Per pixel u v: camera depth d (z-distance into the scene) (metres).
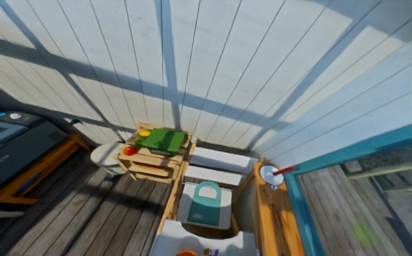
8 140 0.825
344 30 0.391
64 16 0.462
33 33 0.528
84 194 1.209
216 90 0.639
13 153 0.860
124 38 0.496
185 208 0.838
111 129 1.138
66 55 0.591
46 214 1.067
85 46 0.544
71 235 1.008
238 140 1.000
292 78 0.536
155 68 0.584
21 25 0.508
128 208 1.193
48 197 1.147
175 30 0.451
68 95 0.828
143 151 0.865
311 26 0.395
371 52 0.427
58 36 0.524
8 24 0.512
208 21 0.418
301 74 0.518
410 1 0.329
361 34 0.394
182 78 0.608
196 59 0.525
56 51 0.581
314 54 0.454
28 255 0.903
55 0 0.427
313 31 0.403
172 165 0.831
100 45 0.531
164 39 0.480
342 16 0.367
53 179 1.250
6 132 0.814
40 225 1.016
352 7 0.351
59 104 0.927
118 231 1.071
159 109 0.820
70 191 1.206
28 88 0.825
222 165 0.847
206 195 0.917
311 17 0.378
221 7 0.386
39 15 0.471
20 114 0.925
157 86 0.668
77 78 0.698
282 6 0.368
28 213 1.052
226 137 0.988
